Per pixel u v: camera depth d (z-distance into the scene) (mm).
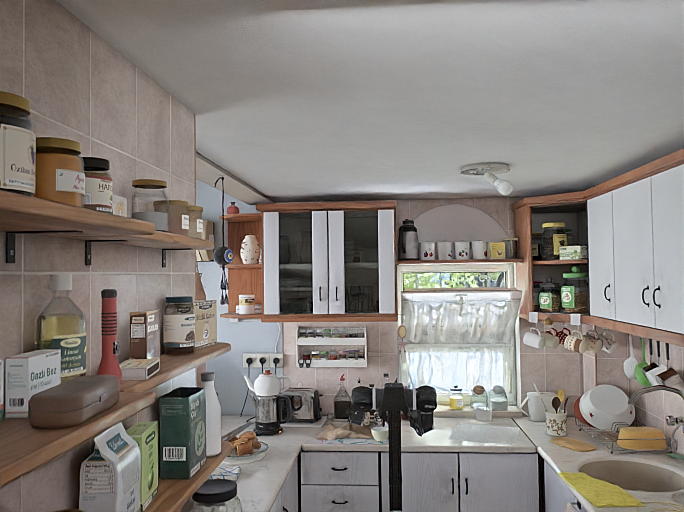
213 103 1575
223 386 3706
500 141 2076
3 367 766
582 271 3501
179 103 1555
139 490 1096
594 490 2328
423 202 3647
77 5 999
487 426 3335
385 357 3635
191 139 1646
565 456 2779
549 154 2316
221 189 3034
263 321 3366
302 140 2021
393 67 1319
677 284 2075
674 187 2086
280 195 3400
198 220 1405
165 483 1299
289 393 3436
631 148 2223
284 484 2664
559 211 3500
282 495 2612
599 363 3324
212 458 1473
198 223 1404
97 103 1115
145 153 1332
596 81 1434
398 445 2807
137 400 884
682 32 1146
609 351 3183
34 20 919
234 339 3710
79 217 719
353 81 1411
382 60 1275
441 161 2432
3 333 834
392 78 1393
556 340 3258
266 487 2423
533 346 3250
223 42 1165
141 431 1166
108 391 816
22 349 876
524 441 3035
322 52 1224
